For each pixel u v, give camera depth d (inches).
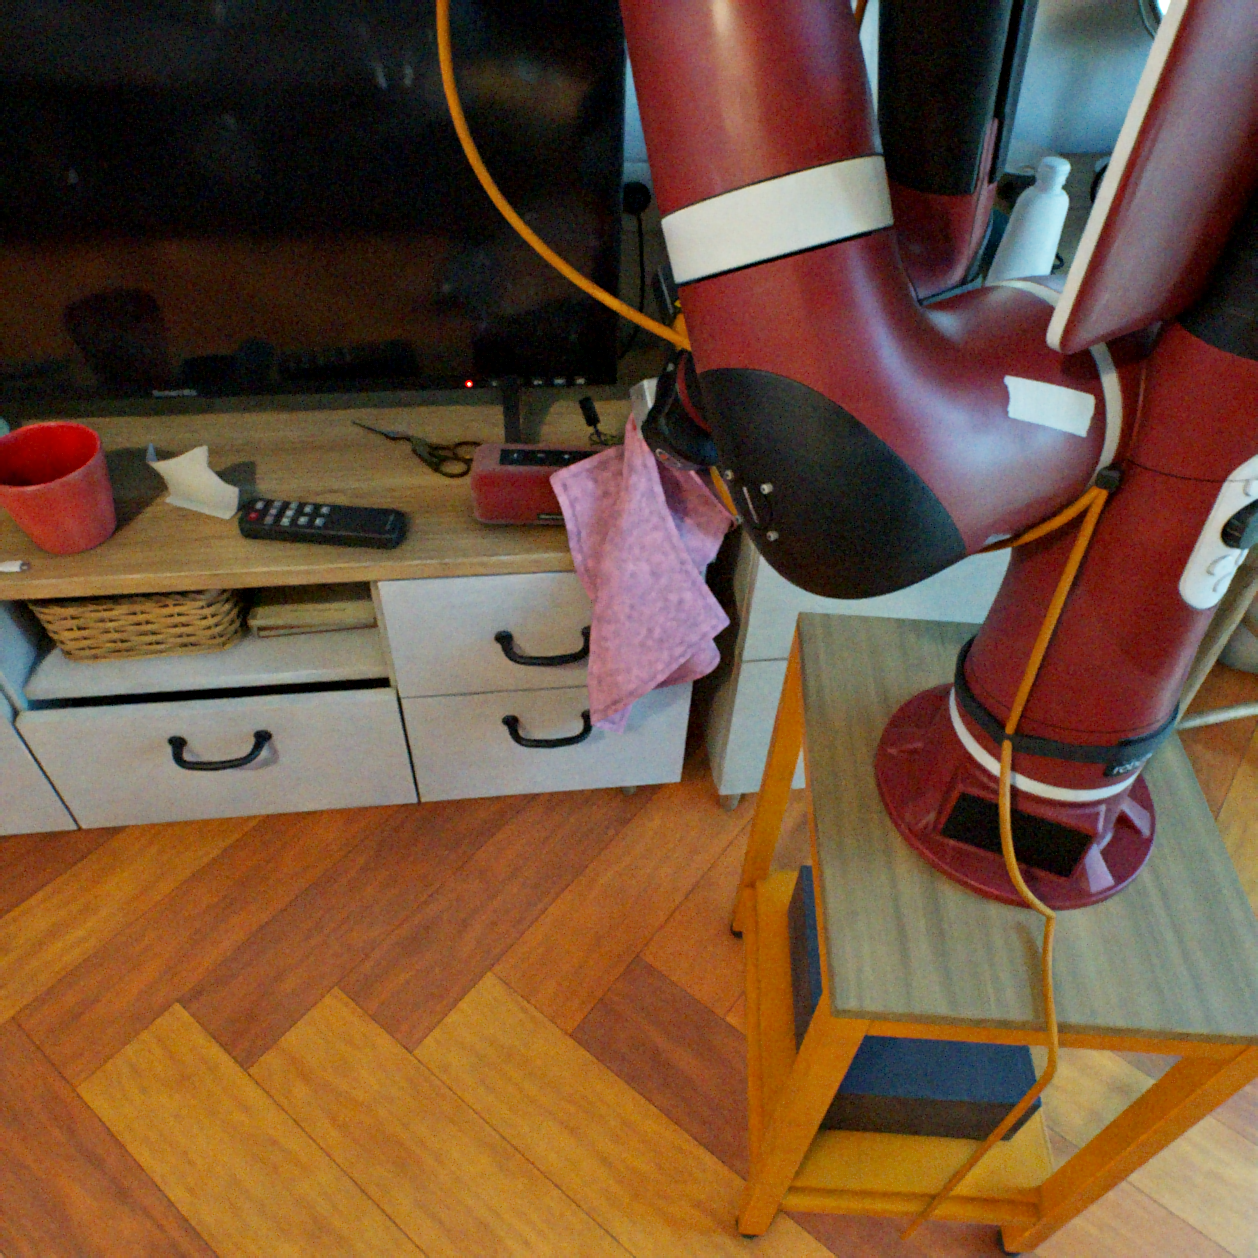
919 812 28.69
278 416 45.98
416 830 54.39
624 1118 44.35
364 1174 42.32
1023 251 33.85
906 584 19.94
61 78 33.32
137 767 46.17
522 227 21.91
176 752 44.49
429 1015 47.24
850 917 26.97
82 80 33.44
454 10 33.33
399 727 46.46
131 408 45.94
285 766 47.46
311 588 47.26
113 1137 42.93
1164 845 29.03
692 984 48.88
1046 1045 26.28
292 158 36.01
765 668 45.45
